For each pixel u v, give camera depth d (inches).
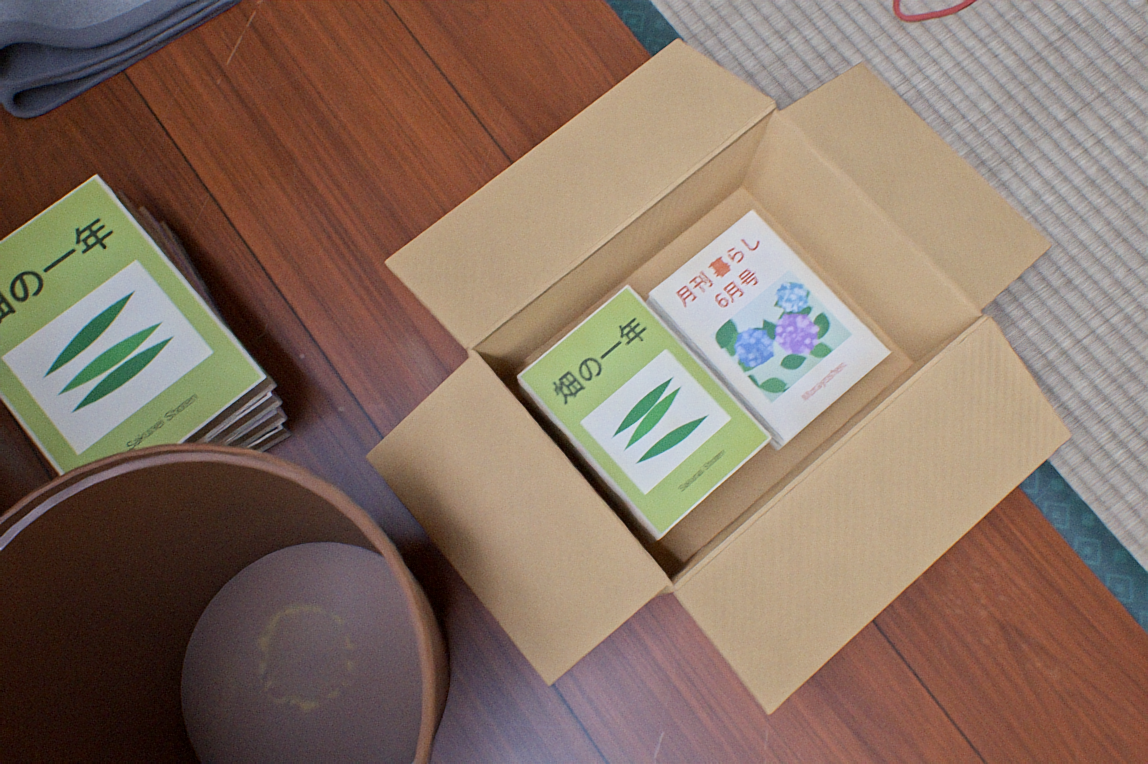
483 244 25.34
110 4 30.07
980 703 26.56
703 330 27.68
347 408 28.47
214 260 29.60
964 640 26.97
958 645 26.93
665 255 29.44
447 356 28.90
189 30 31.49
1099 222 30.17
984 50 31.66
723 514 27.46
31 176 30.23
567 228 24.99
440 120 30.86
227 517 22.61
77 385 24.53
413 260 25.58
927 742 26.29
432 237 25.84
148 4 30.19
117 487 18.29
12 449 28.09
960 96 31.24
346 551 27.27
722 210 29.83
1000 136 30.89
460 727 26.27
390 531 27.58
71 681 21.19
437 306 24.64
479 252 25.23
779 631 23.00
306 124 30.78
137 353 24.75
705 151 25.27
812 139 25.58
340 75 31.23
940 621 27.09
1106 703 26.60
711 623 22.60
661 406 25.98
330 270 29.55
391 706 26.25
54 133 30.61
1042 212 30.24
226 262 29.58
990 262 25.28
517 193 25.97
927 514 23.85
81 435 24.21
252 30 31.60
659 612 27.07
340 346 28.95
